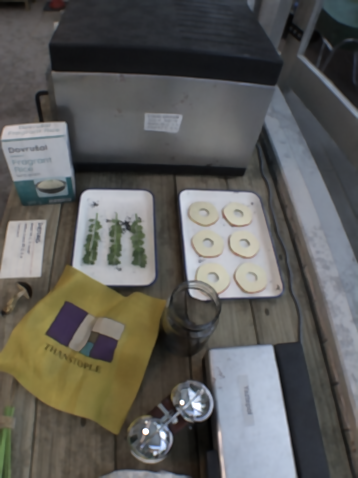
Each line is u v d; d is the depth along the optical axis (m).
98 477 0.416
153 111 0.614
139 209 0.693
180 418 0.377
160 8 0.623
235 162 0.734
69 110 0.595
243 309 0.595
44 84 2.447
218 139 0.678
